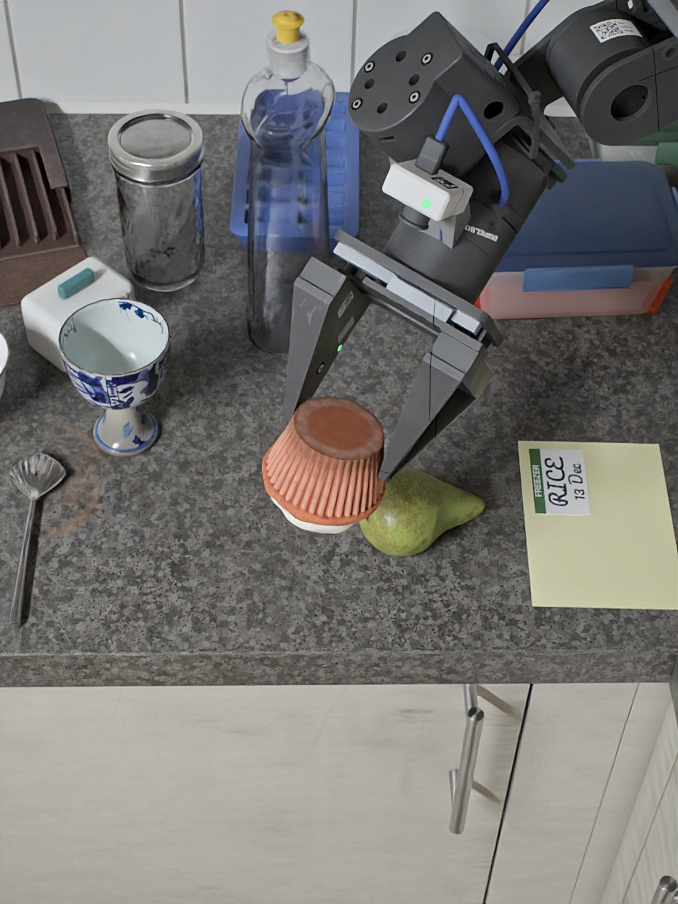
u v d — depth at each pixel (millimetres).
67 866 1302
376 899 1366
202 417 1133
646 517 1079
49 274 1229
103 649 994
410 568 1044
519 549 1058
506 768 1195
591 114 834
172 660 998
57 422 1126
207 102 1380
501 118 823
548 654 1004
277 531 1063
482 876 1336
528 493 1091
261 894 1352
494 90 808
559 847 1298
